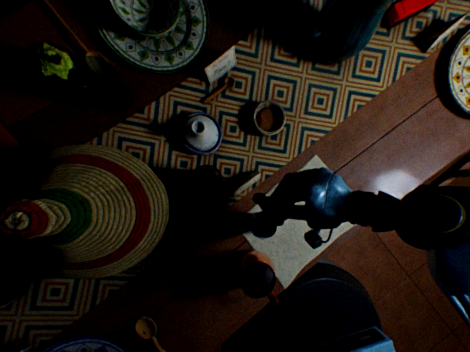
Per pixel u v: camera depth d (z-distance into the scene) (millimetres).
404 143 672
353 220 394
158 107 586
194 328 611
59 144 564
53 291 568
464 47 664
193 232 602
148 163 585
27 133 557
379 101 660
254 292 555
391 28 655
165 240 594
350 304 1133
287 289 1112
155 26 565
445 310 1531
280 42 620
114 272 485
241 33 609
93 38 569
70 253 413
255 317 1294
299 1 624
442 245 323
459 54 662
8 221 319
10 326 560
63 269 457
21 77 554
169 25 563
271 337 1088
